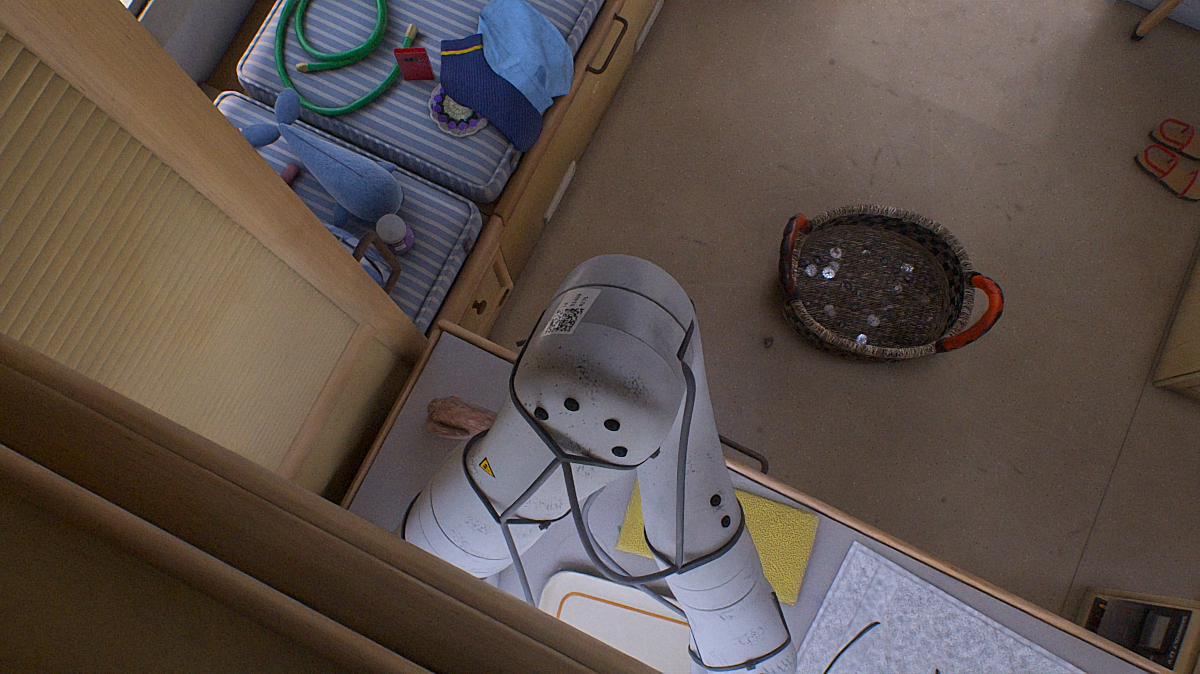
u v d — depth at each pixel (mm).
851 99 2047
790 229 1746
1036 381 1908
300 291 776
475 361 1115
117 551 351
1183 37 2069
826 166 2014
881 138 2026
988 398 1901
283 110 1480
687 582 563
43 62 407
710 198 2001
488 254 1597
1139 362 1913
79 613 347
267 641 344
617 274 452
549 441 439
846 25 2085
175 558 271
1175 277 1951
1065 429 1886
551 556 1065
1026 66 2059
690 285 1960
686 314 457
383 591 330
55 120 429
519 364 449
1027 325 1933
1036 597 1816
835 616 1043
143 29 445
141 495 338
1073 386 1904
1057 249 1967
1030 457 1875
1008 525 1846
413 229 1498
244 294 687
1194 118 2027
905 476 1869
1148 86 2045
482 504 533
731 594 572
